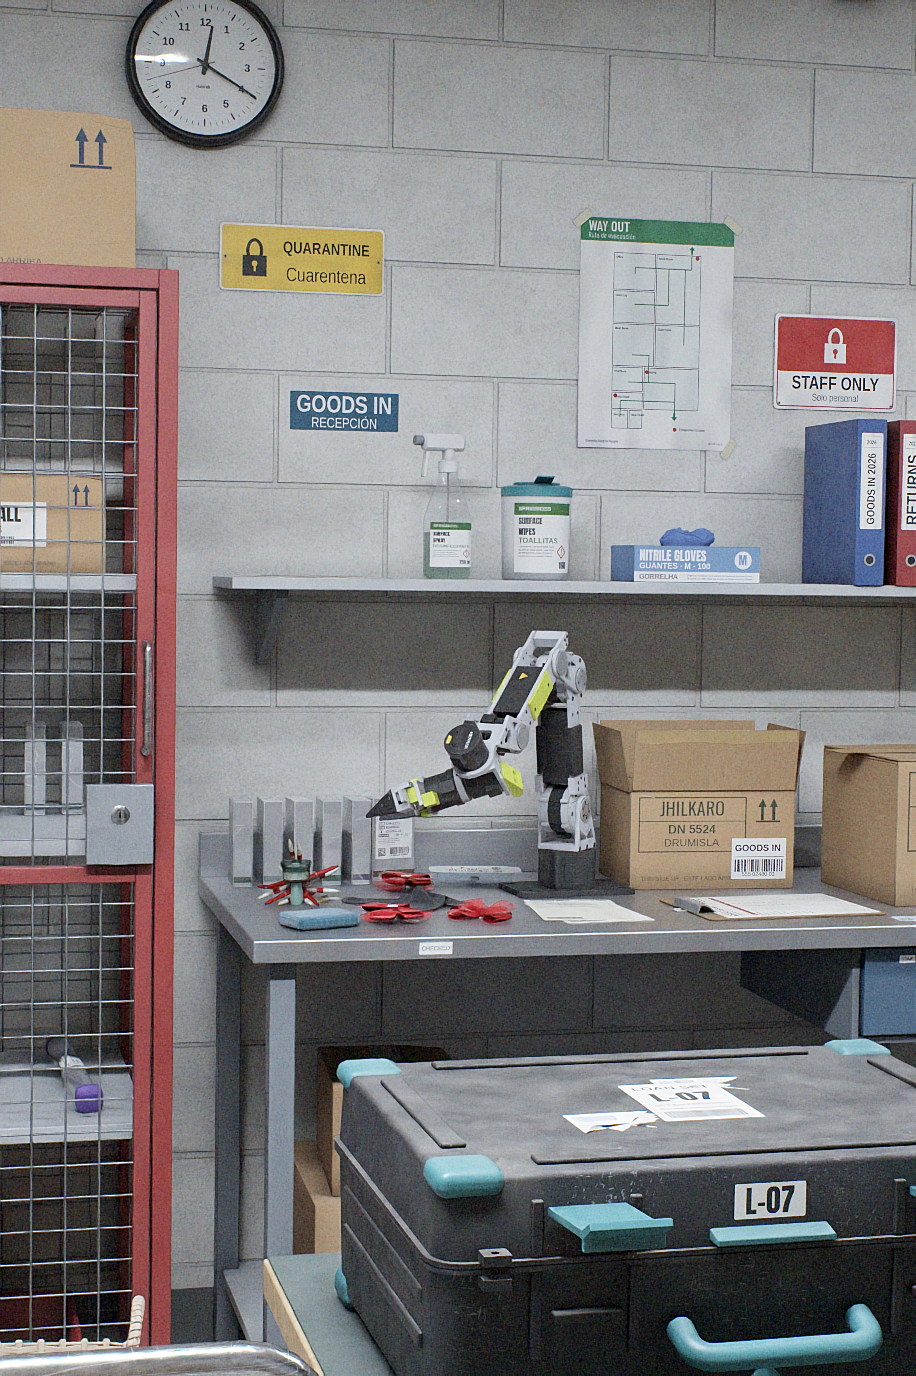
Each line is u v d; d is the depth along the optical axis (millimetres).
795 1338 1732
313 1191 3619
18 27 3890
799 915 3642
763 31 4197
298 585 3763
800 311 4245
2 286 3284
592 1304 1734
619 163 4151
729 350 4216
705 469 4221
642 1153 1764
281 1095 3397
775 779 3953
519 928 3494
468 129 4080
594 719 4201
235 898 3762
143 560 3353
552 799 3849
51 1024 3999
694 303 4195
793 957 3858
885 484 3988
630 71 4143
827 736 4306
